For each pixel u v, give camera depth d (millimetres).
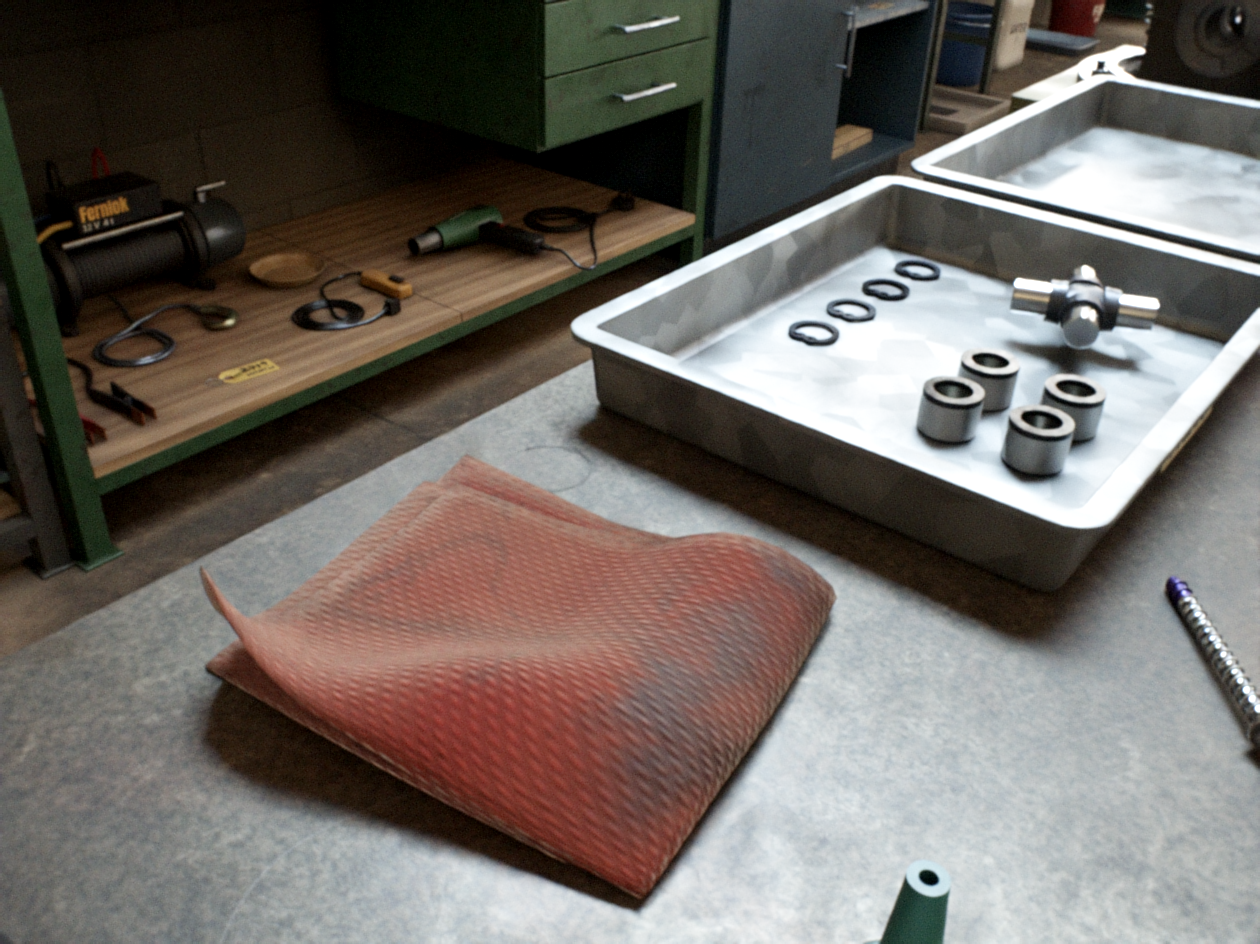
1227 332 616
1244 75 1020
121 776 341
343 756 351
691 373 482
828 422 451
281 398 1992
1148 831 337
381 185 2850
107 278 2154
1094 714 377
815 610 399
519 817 318
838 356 584
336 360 2078
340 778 343
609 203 2822
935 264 692
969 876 321
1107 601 427
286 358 2078
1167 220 772
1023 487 486
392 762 328
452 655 356
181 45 2324
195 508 1956
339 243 2546
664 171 2851
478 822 331
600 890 313
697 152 2704
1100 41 5383
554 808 318
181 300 2270
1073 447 515
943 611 419
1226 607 427
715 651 366
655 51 2428
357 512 459
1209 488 496
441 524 446
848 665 393
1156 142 927
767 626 384
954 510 434
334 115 2669
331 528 450
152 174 2373
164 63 2310
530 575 420
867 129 3542
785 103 2877
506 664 346
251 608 408
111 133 2276
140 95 2295
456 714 331
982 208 677
